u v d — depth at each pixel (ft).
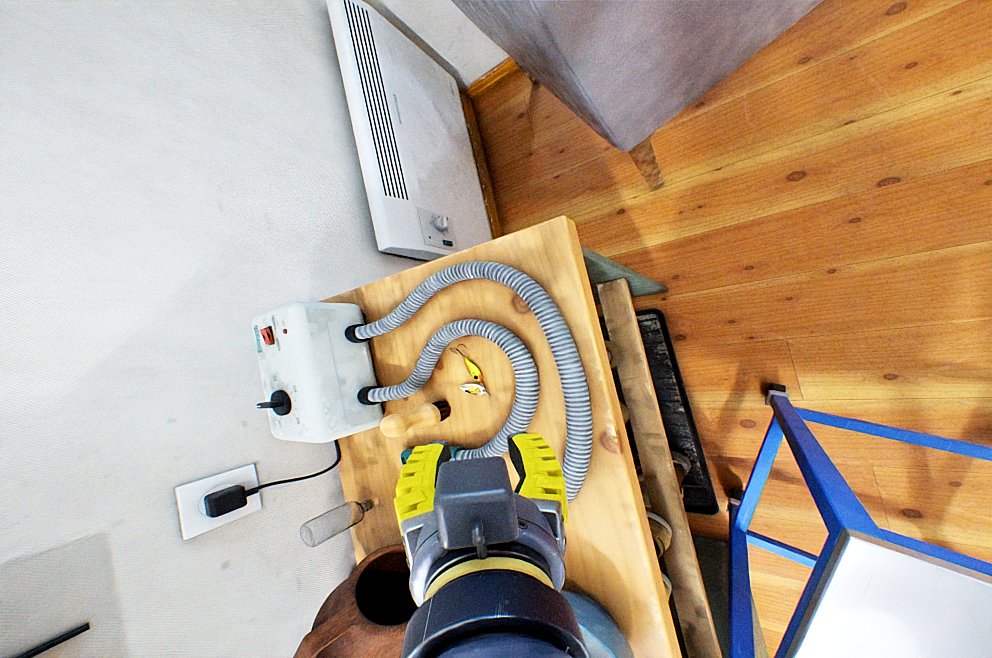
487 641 0.244
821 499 1.095
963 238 2.132
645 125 2.053
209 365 1.560
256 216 1.864
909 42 2.191
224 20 1.955
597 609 0.998
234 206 1.787
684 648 2.032
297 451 1.776
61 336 1.236
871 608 0.855
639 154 2.417
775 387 2.555
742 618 1.666
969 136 2.089
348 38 2.428
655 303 3.144
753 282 2.731
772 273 2.661
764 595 2.852
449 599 0.275
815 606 0.920
